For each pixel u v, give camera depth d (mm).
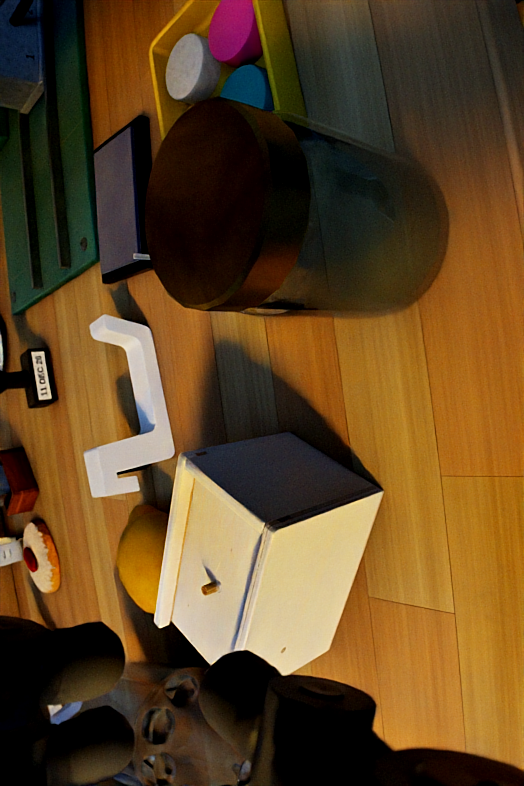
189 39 258
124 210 329
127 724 107
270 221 134
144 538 301
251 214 136
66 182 393
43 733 93
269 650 214
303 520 190
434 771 52
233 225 142
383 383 218
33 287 440
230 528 210
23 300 481
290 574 199
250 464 220
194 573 233
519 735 188
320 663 262
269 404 268
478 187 180
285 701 80
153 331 338
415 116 193
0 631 86
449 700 210
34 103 424
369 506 220
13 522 606
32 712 86
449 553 204
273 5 225
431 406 203
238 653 105
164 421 333
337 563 222
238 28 232
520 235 172
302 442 250
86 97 370
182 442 328
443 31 180
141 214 320
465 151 181
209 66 256
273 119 141
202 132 147
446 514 204
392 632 228
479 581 196
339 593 236
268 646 212
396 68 196
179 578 243
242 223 139
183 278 160
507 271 176
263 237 136
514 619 187
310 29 223
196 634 238
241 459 222
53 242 420
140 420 342
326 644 251
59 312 442
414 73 191
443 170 188
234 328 281
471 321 188
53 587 513
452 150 185
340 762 63
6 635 85
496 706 195
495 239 178
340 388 235
